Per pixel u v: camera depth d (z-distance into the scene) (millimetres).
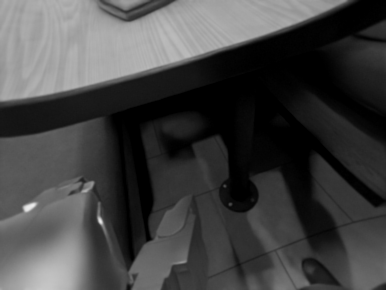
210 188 938
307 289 209
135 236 637
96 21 255
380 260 724
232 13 224
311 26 193
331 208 823
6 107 164
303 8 204
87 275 56
